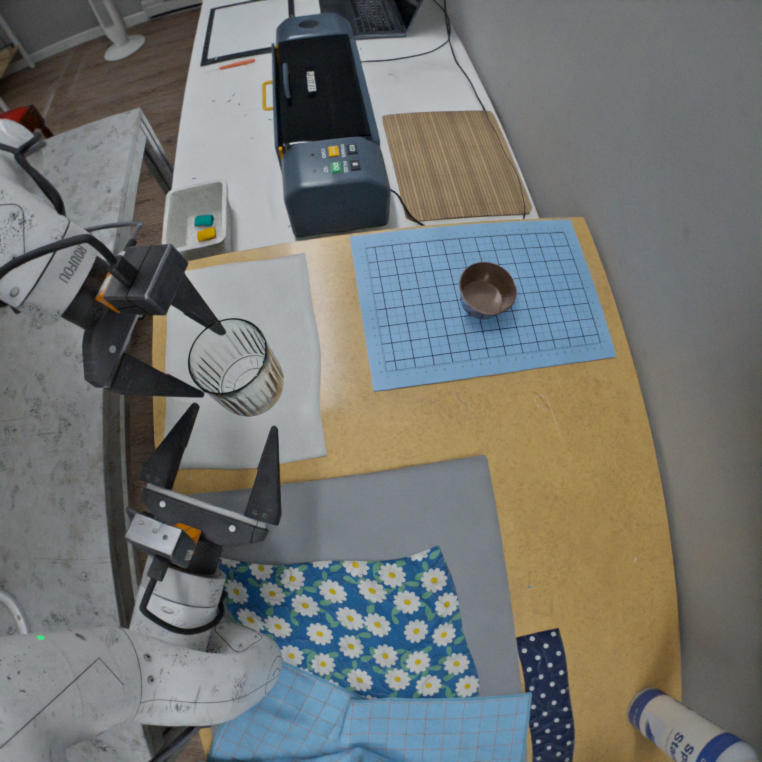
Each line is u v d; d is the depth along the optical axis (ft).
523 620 1.588
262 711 1.444
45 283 0.740
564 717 1.469
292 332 1.871
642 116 1.422
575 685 1.508
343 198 2.175
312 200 2.150
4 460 1.701
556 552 1.656
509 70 2.460
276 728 1.426
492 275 1.875
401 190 2.587
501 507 1.703
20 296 0.728
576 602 1.602
